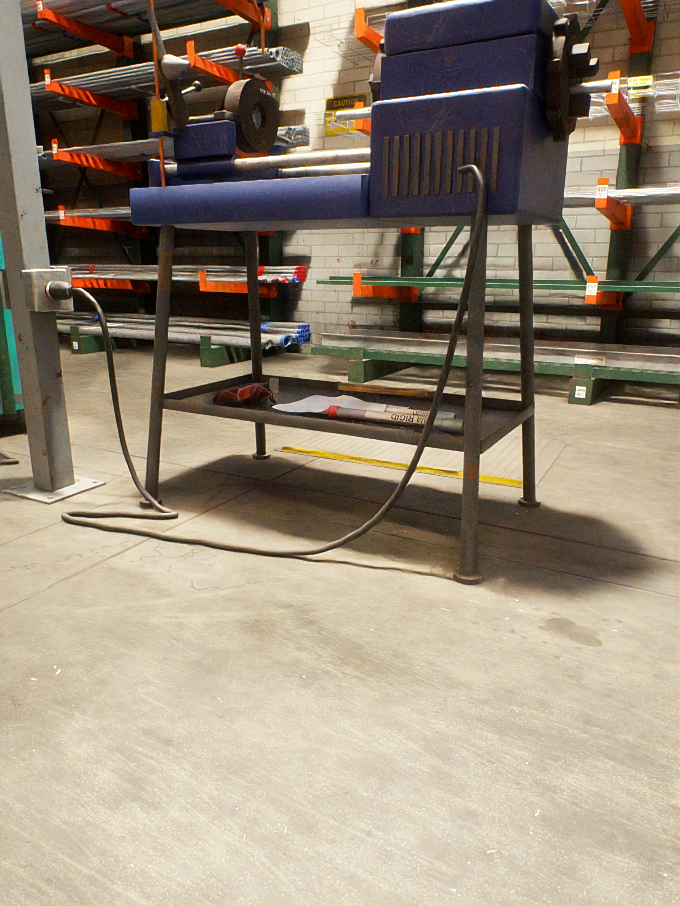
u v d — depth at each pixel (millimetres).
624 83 3374
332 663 1099
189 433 2545
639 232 3504
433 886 708
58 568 1432
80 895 696
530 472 1772
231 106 1591
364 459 2191
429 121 1257
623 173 3317
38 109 4968
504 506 1802
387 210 1341
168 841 761
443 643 1157
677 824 787
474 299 1294
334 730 942
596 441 2453
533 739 926
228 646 1146
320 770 868
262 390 1745
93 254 5469
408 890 703
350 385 1825
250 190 1473
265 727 948
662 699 1011
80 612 1254
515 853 748
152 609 1266
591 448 2361
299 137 3968
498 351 3466
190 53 3629
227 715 972
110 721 959
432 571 1424
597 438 2494
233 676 1063
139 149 4269
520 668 1087
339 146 4201
